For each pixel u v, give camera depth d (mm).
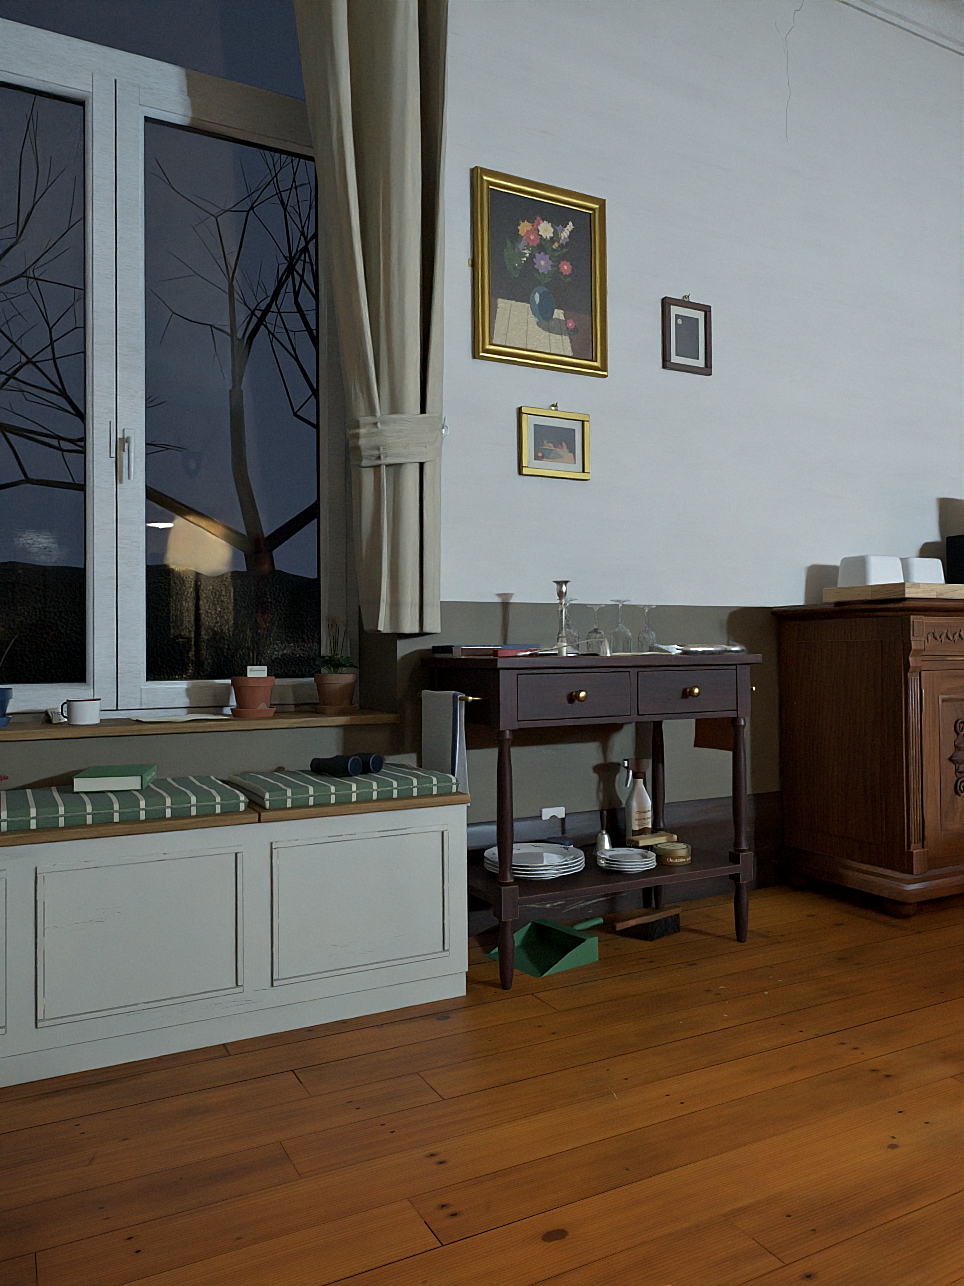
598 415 2916
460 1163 1481
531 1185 1418
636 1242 1280
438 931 2161
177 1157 1507
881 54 3551
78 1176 1454
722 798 3108
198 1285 1201
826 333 3385
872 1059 1841
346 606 2839
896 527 3536
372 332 2445
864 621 2913
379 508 2372
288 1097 1707
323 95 2365
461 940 2187
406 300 2390
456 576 2678
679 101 3091
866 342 3481
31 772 2163
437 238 2431
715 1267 1226
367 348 2342
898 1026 2001
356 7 2530
